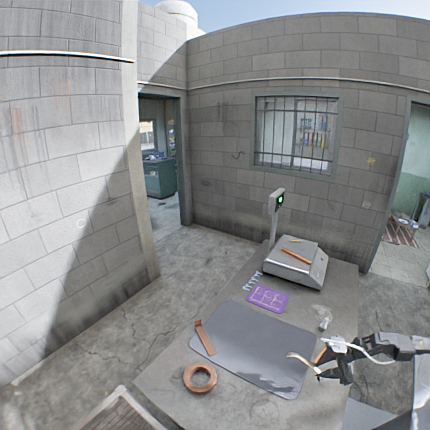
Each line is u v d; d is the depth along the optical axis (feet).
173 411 1.449
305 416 1.337
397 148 4.889
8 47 1.731
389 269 7.022
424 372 1.369
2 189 2.581
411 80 3.746
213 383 1.679
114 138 4.552
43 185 3.337
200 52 7.300
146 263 6.590
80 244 4.409
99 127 4.111
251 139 7.790
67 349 4.083
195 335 2.322
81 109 3.580
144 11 5.113
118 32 3.479
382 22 3.374
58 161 3.503
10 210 2.801
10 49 1.783
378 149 5.291
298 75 5.792
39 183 3.249
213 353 2.074
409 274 6.519
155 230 10.735
